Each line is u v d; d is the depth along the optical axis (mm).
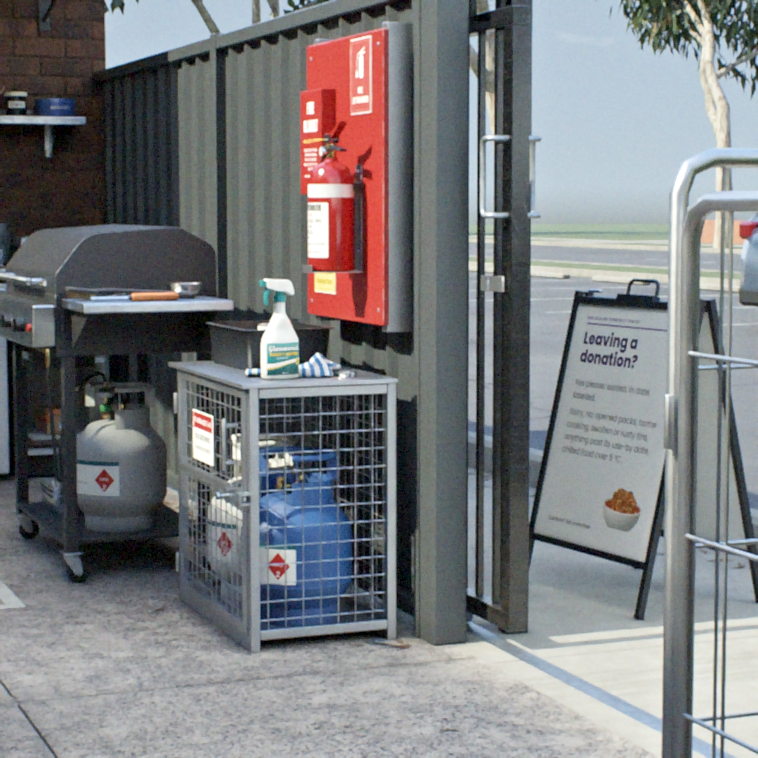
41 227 8496
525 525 4896
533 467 7809
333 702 4422
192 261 5856
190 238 5847
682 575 2020
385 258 5011
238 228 6616
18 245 8135
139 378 6668
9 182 8417
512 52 4761
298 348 4986
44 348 5728
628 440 5484
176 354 7419
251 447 4866
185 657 4864
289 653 4906
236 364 5286
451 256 4897
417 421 5017
